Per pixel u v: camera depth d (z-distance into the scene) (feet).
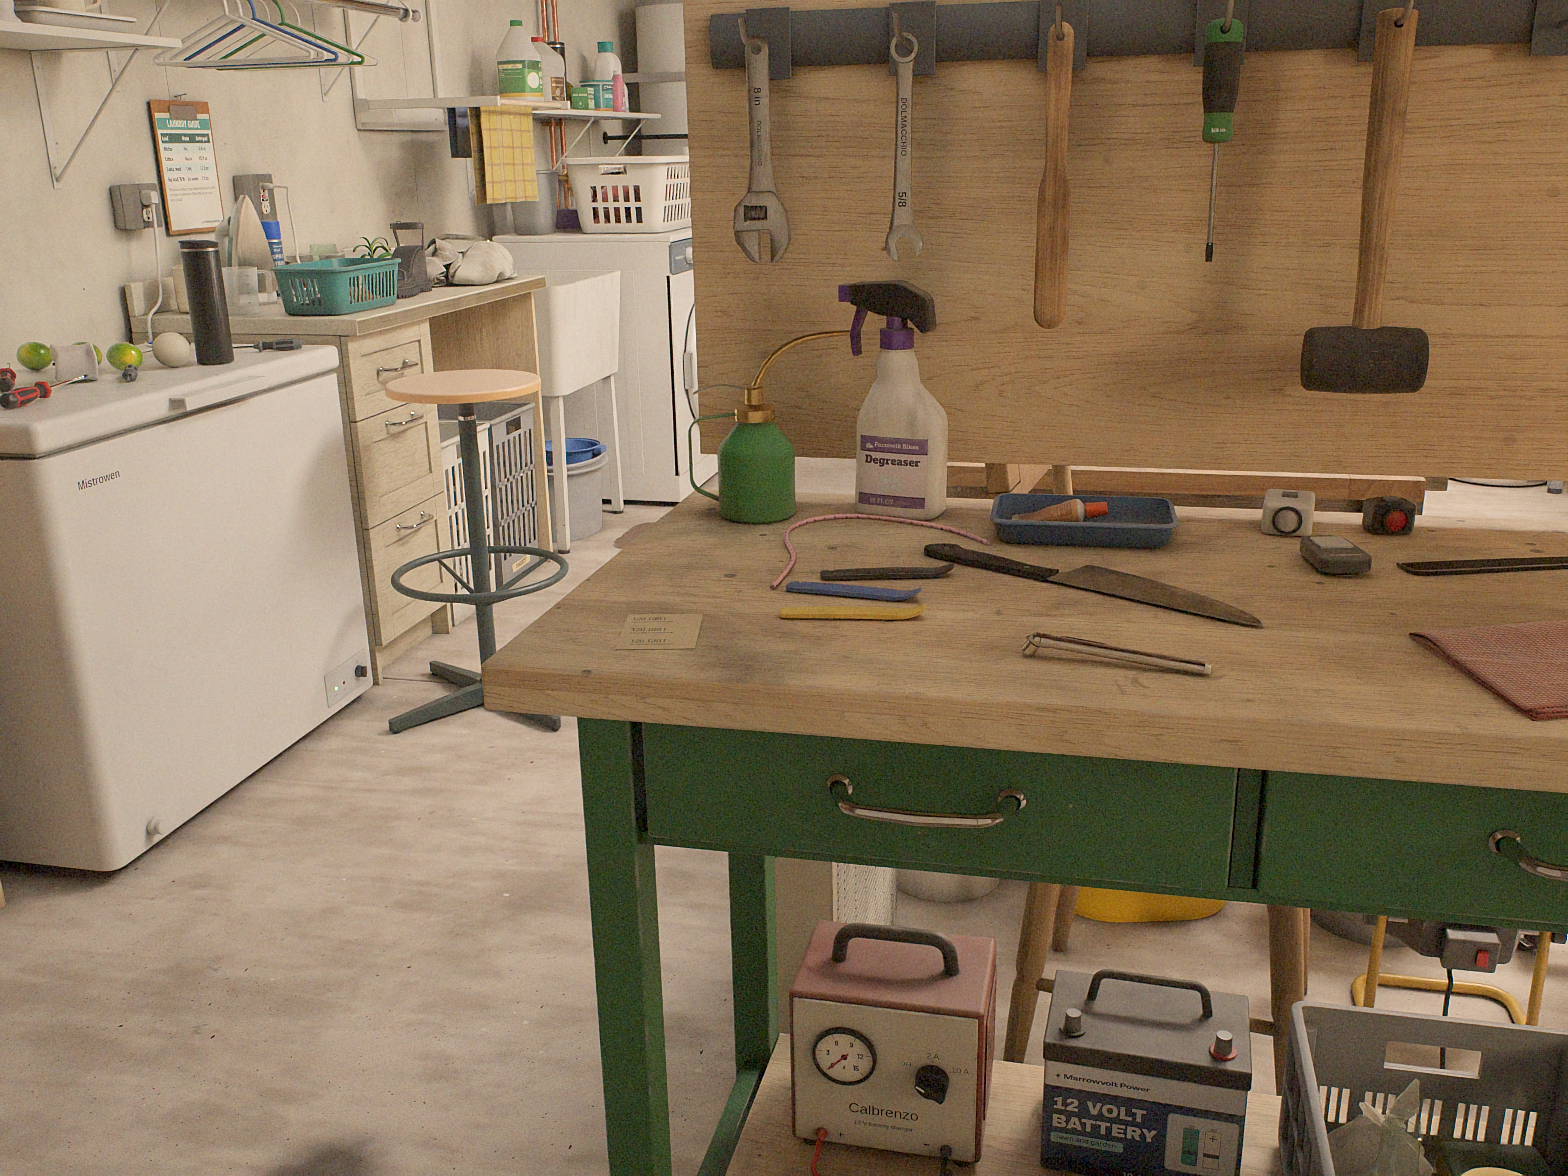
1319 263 4.249
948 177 4.420
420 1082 6.416
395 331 11.043
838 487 17.412
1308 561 3.971
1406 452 4.358
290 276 10.423
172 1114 6.234
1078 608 3.611
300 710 9.951
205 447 8.751
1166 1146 4.504
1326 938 7.423
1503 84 3.994
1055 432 4.588
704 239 4.659
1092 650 3.210
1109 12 4.133
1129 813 3.241
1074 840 3.293
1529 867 2.949
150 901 8.026
